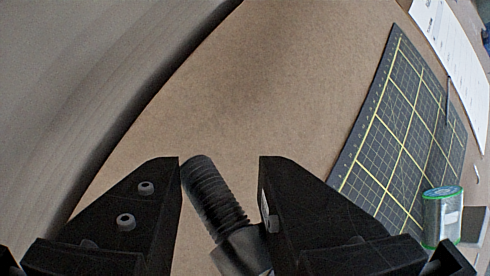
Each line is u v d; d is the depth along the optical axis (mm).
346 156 205
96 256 52
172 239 97
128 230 72
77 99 88
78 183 167
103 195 90
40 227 123
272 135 190
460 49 331
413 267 50
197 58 180
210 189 121
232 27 192
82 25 59
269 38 200
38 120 67
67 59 63
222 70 185
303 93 203
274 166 118
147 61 143
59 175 116
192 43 222
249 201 179
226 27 190
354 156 208
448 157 264
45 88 61
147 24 103
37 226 116
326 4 227
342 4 235
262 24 200
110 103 132
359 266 52
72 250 52
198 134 174
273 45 200
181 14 134
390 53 244
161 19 113
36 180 88
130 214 76
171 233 96
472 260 294
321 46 216
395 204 219
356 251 57
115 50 92
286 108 196
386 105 229
